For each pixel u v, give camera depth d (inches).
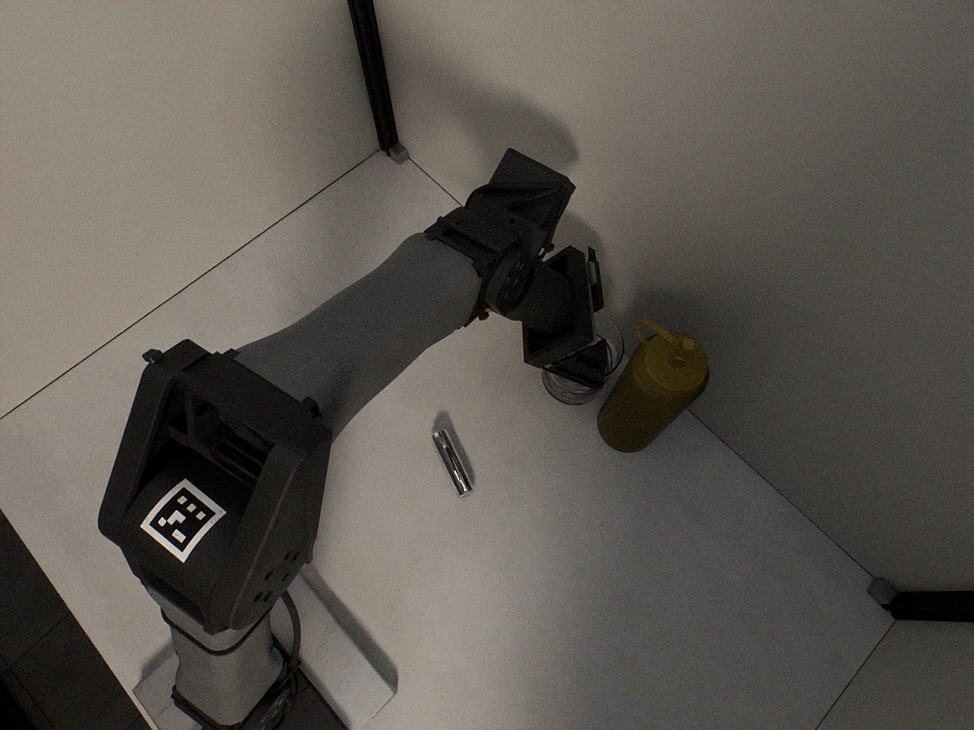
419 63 26.28
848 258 16.40
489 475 27.76
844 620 25.99
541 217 19.39
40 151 21.09
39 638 57.06
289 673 19.85
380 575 26.13
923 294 15.43
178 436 12.30
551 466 27.98
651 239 22.33
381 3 25.35
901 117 12.98
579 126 21.10
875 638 25.77
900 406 18.62
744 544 26.98
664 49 16.33
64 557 26.05
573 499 27.48
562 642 25.39
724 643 25.54
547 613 25.77
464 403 28.94
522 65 21.20
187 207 27.29
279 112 27.26
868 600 26.30
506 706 24.50
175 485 11.85
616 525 27.13
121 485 11.55
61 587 25.63
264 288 30.80
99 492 27.04
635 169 20.42
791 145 15.40
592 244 25.60
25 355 26.62
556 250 28.31
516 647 25.28
